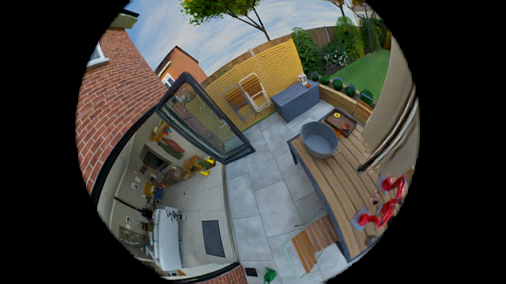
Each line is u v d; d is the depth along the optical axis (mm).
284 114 1976
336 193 439
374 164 151
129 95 646
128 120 595
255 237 873
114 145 332
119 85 450
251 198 1438
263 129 2469
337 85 1344
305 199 1001
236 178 1893
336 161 609
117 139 388
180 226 1396
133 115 688
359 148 495
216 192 1858
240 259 576
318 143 817
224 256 655
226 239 960
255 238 858
